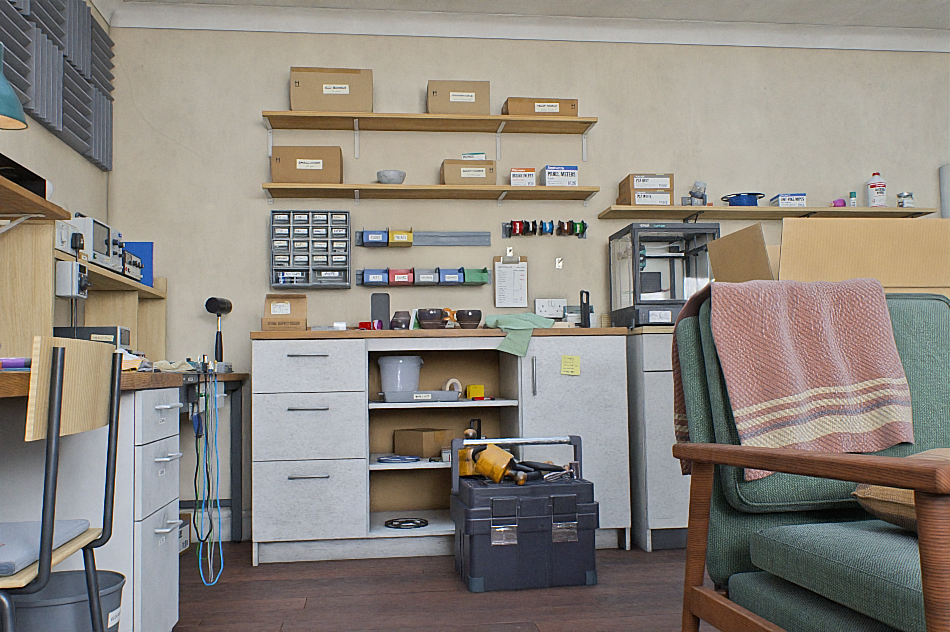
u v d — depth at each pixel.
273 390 3.207
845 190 4.125
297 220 3.799
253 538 3.165
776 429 1.603
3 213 2.246
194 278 3.735
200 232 3.750
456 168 3.709
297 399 3.215
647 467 3.311
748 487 1.598
